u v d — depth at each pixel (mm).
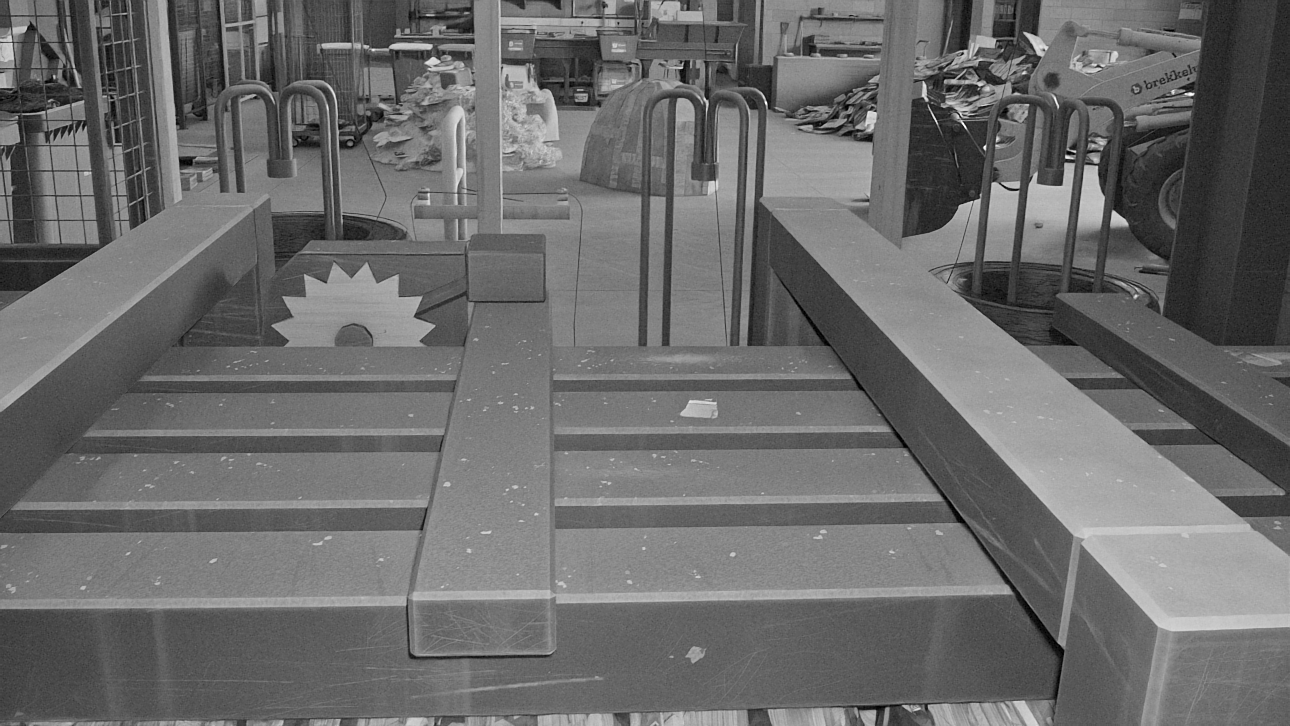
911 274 1616
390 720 1163
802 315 2118
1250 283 4175
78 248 2453
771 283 2096
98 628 1076
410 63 14207
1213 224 4462
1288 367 1833
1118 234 9579
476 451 1275
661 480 1365
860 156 13542
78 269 1542
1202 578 793
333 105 4254
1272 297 4198
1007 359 1256
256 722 1152
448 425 1351
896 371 1316
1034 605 938
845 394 1665
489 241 1899
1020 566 967
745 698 1150
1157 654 747
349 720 1152
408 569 1146
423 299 1913
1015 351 1284
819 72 17739
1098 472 966
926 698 1166
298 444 1490
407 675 1114
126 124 2232
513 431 1333
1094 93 8737
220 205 1988
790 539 1227
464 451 1274
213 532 1210
